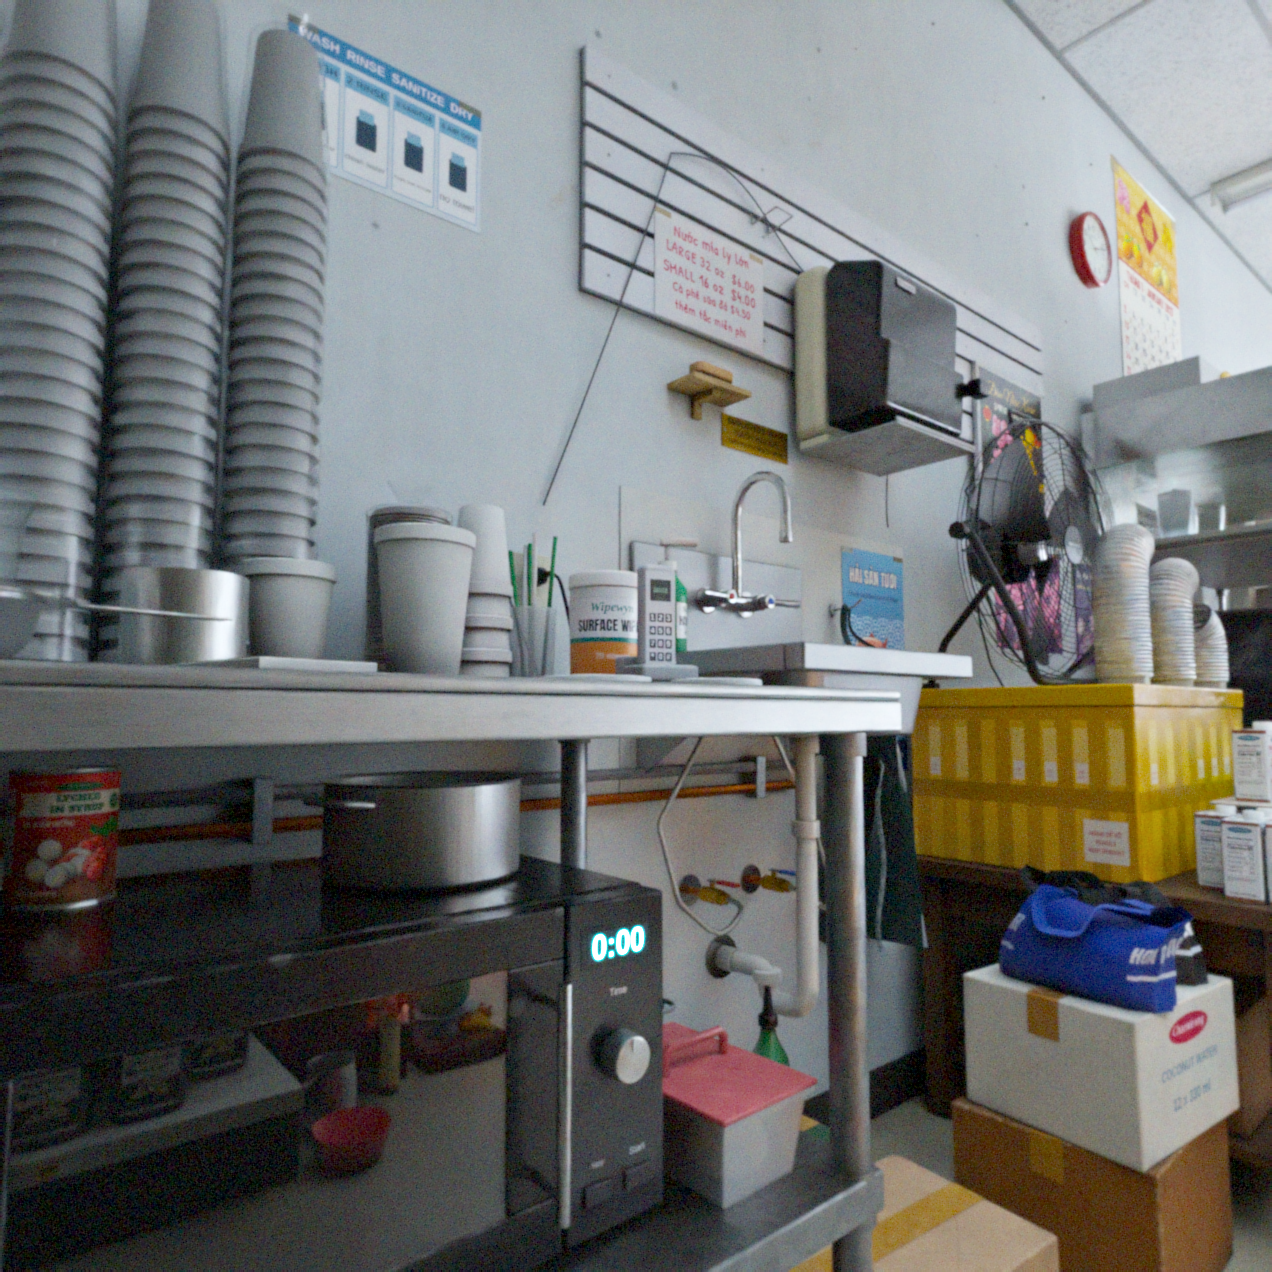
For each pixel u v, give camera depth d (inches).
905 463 70.62
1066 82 110.70
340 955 23.59
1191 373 97.38
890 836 67.35
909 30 85.92
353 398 45.88
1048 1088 49.28
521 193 53.86
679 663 53.01
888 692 34.63
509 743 50.75
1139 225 124.18
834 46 77.21
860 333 63.75
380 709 20.76
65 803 28.02
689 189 62.70
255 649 32.58
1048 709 65.91
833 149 76.09
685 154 62.23
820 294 67.06
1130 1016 46.48
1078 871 59.01
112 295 38.83
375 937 24.53
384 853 30.14
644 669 40.78
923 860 72.06
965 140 92.05
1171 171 131.62
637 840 56.59
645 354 59.83
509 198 53.24
